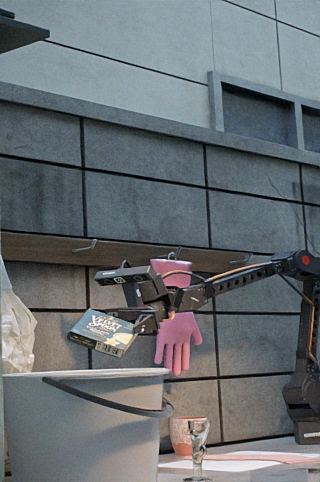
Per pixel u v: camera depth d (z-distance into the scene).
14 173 1.887
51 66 2.747
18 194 1.885
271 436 2.348
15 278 1.843
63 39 2.801
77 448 1.350
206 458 1.871
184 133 2.273
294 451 1.989
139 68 3.022
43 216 1.922
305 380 2.128
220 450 2.061
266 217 2.470
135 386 1.392
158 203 2.178
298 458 1.823
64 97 2.008
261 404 2.323
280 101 3.574
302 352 2.170
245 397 2.283
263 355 2.362
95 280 1.826
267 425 2.326
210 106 3.246
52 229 1.933
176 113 3.116
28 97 1.935
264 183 2.490
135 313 1.767
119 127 2.128
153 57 3.081
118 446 1.368
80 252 1.957
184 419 1.967
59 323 1.904
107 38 2.939
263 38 3.557
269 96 3.499
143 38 3.062
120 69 2.957
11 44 1.233
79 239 1.961
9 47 1.246
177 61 3.166
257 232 2.431
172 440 1.981
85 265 1.979
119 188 2.095
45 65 2.730
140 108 2.993
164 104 3.080
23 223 1.881
